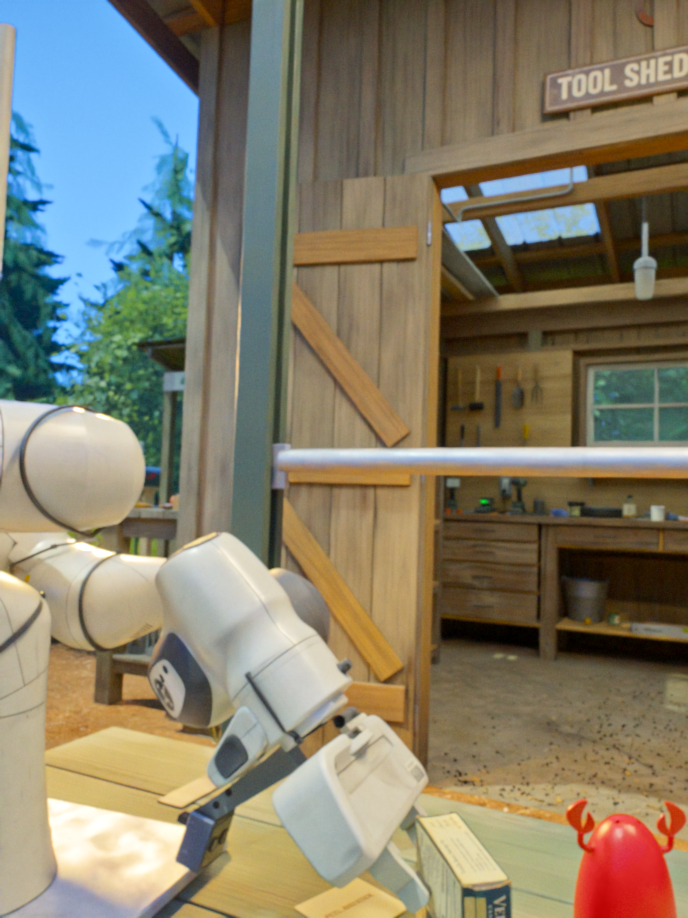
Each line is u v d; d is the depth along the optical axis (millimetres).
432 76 2502
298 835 466
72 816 698
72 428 593
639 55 2189
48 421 586
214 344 2853
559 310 5129
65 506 587
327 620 703
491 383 5274
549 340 5219
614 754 2709
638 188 2887
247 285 1302
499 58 2400
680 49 2139
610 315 4974
